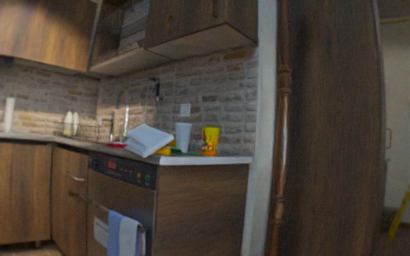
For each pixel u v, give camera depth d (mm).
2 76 1890
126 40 2336
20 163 1557
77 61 2126
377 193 1032
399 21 2753
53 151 1824
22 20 1727
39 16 1833
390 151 2798
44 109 2203
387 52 2909
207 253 1080
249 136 1354
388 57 2898
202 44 1463
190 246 998
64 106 2359
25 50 1769
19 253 1501
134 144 991
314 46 1322
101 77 2657
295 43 1402
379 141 1057
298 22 1397
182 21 1364
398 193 2659
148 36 1571
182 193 968
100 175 1190
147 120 1975
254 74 1375
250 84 1385
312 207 1238
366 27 1130
